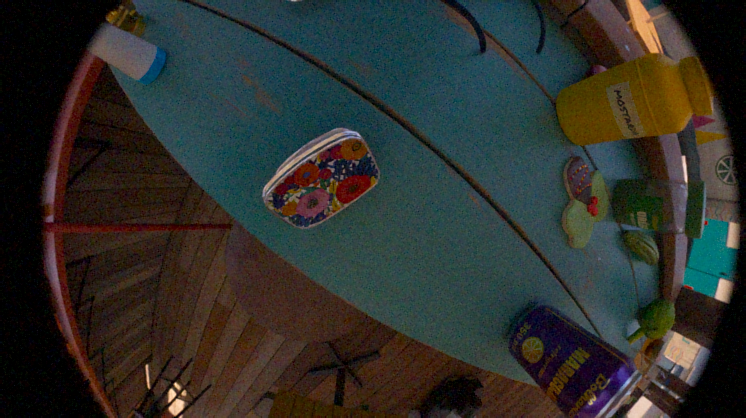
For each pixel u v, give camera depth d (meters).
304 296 0.353
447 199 0.140
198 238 0.971
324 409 0.721
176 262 0.965
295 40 0.111
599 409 0.051
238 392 1.144
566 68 0.139
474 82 0.131
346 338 1.170
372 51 0.119
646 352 0.333
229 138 0.115
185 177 0.851
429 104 0.130
